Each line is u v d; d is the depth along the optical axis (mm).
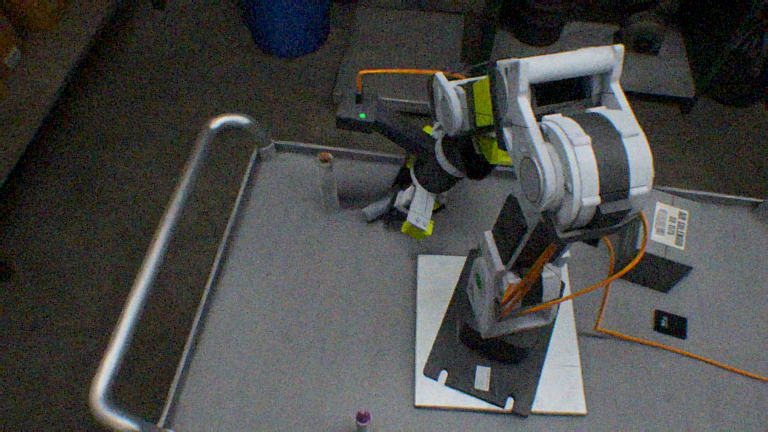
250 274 713
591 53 371
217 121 741
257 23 2049
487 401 609
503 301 447
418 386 622
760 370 644
